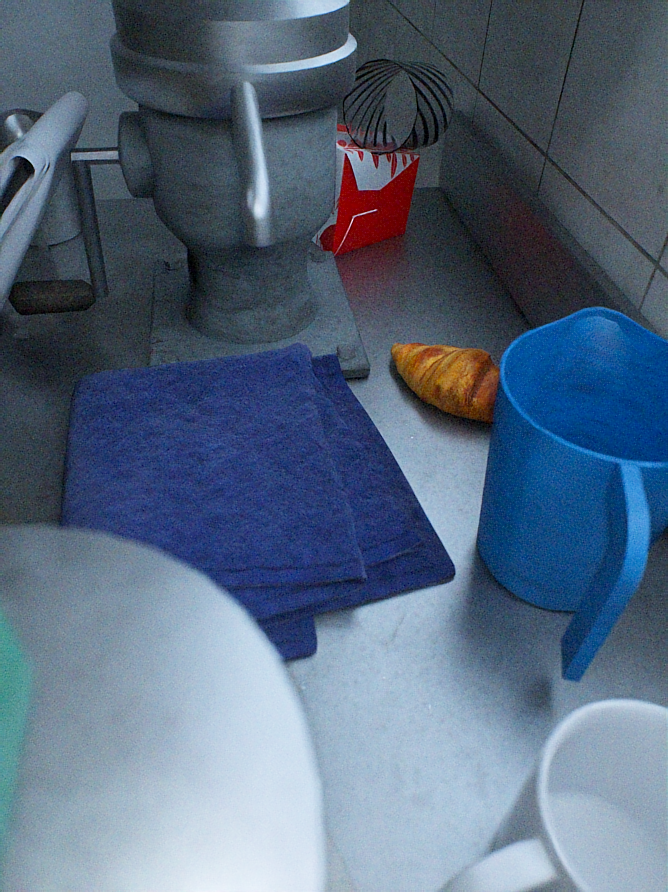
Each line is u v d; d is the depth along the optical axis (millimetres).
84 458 438
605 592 293
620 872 296
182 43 400
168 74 409
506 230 655
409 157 691
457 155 771
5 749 120
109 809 131
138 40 414
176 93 415
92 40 1640
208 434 457
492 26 698
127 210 776
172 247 714
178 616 166
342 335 579
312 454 445
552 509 339
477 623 393
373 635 385
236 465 436
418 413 528
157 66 409
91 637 159
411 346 553
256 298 548
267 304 554
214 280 542
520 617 397
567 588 379
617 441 417
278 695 153
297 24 403
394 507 427
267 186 352
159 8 397
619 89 490
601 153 520
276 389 491
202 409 475
